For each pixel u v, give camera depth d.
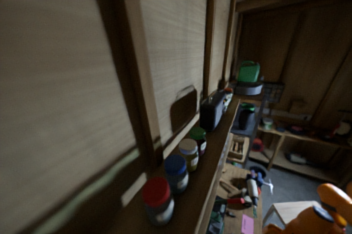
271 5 1.382
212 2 0.631
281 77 1.975
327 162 2.164
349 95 1.727
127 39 0.271
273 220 1.655
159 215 0.266
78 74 0.224
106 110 0.283
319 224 0.493
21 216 0.196
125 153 0.359
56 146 0.217
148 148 0.433
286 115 2.168
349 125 1.699
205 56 0.762
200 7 0.587
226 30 1.115
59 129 0.216
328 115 1.926
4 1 0.147
